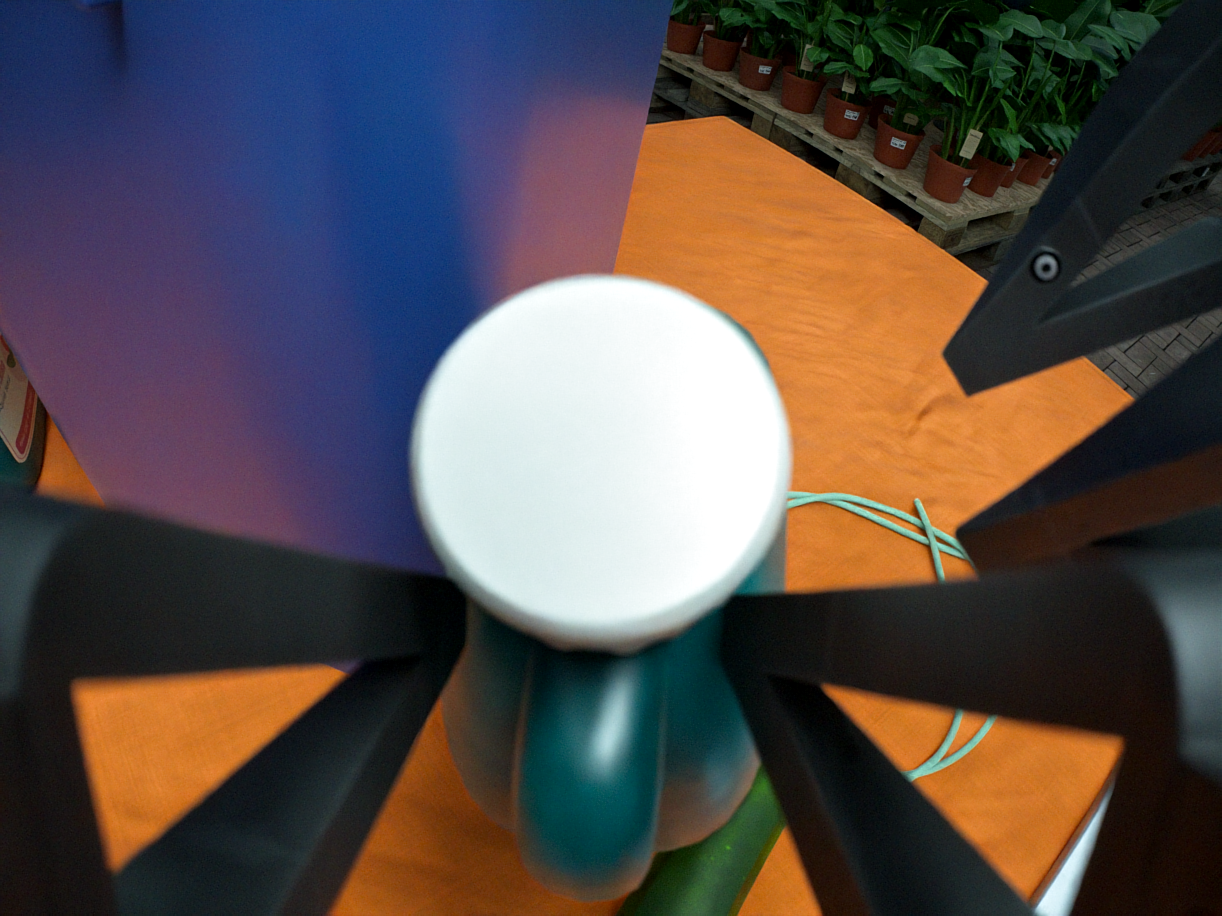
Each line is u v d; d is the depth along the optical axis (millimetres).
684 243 653
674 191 727
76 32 105
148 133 120
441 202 155
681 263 627
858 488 465
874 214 766
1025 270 103
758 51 2416
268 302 154
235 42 106
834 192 790
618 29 229
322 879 54
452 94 136
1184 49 79
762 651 84
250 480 212
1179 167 3523
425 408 73
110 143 124
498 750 106
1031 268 102
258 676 325
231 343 164
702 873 247
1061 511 70
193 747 292
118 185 133
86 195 137
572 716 89
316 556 54
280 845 52
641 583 67
